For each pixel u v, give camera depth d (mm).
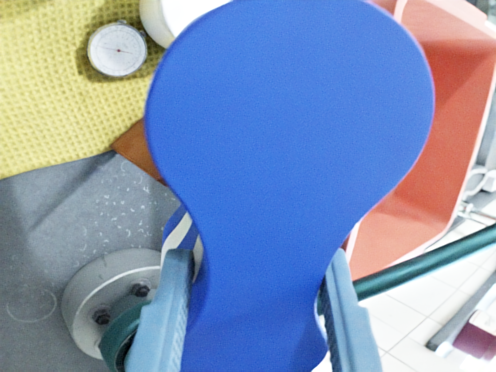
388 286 325
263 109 97
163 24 254
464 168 524
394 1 258
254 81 92
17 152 263
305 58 91
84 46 263
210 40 84
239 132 100
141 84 309
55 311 341
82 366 391
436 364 475
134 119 318
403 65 96
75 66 266
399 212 601
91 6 252
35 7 226
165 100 91
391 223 562
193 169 104
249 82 92
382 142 109
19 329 320
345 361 108
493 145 1080
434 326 557
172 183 105
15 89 243
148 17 257
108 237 351
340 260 148
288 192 114
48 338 346
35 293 319
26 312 319
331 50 90
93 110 291
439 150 546
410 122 107
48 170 287
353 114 102
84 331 319
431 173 565
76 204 316
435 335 515
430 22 370
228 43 85
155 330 118
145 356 109
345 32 88
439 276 703
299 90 95
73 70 266
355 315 124
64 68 261
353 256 463
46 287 325
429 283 680
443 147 540
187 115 94
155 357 108
